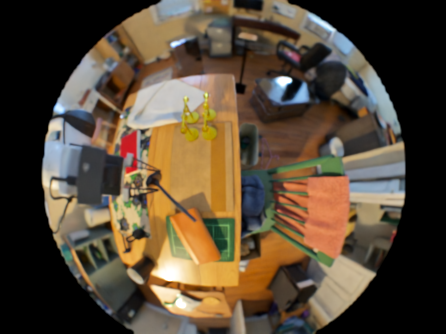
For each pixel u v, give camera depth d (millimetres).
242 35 441
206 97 248
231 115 331
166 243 292
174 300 302
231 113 332
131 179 311
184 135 320
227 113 332
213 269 283
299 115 1107
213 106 335
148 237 292
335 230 177
